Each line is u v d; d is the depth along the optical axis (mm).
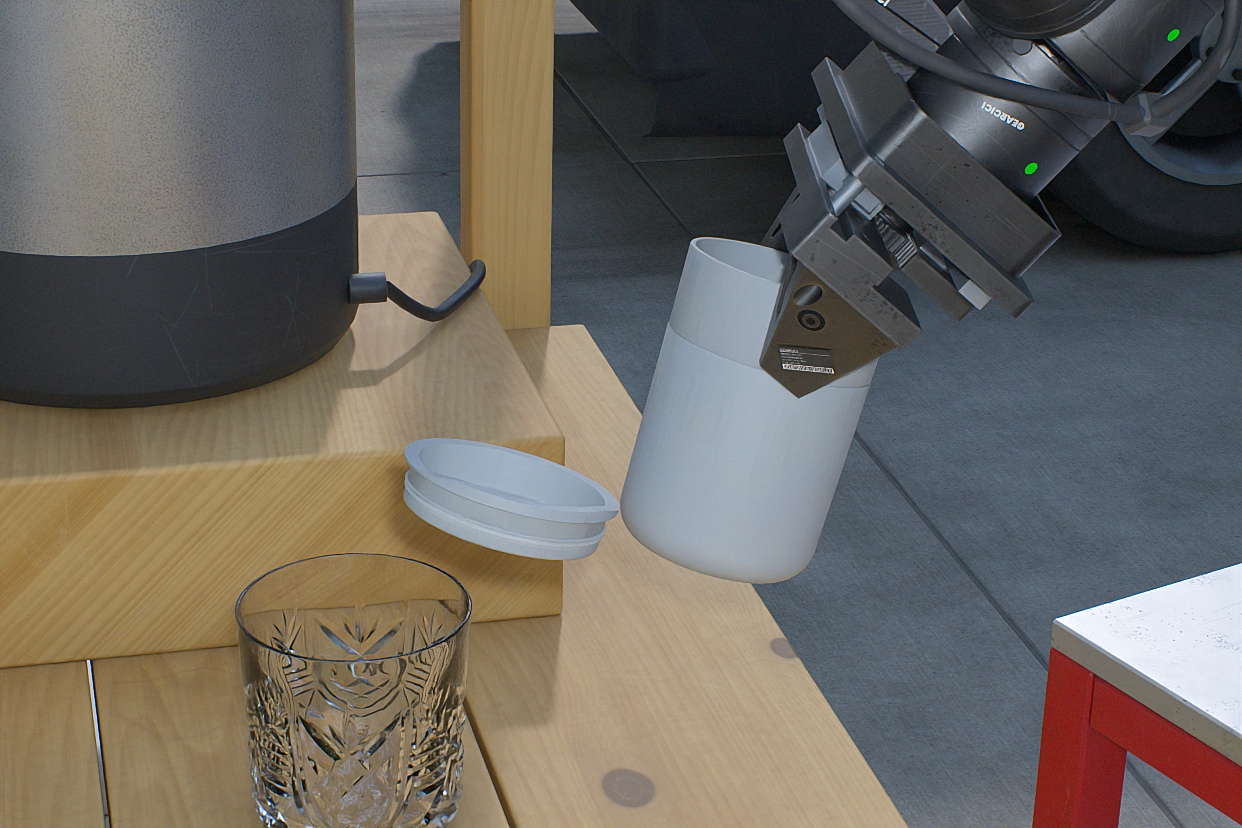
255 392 1088
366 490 1040
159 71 998
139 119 1003
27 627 1027
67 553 1019
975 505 3046
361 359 1126
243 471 1024
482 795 953
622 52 3674
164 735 988
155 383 1048
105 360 1040
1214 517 3030
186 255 1032
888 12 743
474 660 1049
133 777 959
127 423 1054
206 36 1002
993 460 3170
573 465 1232
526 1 1327
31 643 1030
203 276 1039
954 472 3134
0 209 1017
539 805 947
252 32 1014
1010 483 3107
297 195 1058
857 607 2794
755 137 4424
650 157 4303
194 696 1016
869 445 3205
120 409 1068
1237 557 2932
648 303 3655
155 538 1026
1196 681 1206
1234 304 3707
